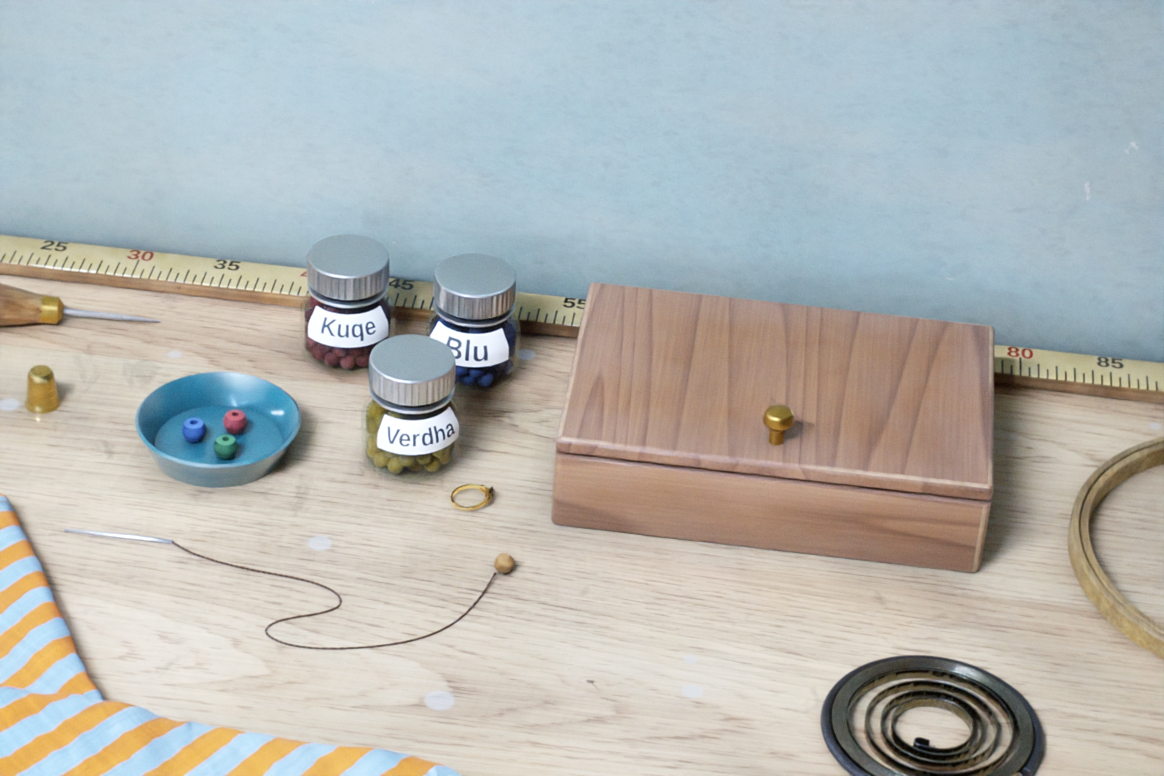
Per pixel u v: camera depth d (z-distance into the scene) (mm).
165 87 1639
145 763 1338
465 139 1635
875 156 1611
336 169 1656
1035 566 1516
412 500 1532
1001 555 1522
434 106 1626
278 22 1608
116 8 1614
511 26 1592
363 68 1618
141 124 1654
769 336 1576
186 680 1407
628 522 1514
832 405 1527
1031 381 1643
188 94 1640
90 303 1665
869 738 1393
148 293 1677
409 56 1610
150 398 1562
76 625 1435
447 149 1640
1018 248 1633
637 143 1624
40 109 1656
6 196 1691
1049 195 1612
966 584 1500
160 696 1396
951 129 1596
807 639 1457
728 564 1503
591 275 1675
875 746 1388
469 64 1609
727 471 1492
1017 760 1384
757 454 1488
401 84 1621
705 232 1650
